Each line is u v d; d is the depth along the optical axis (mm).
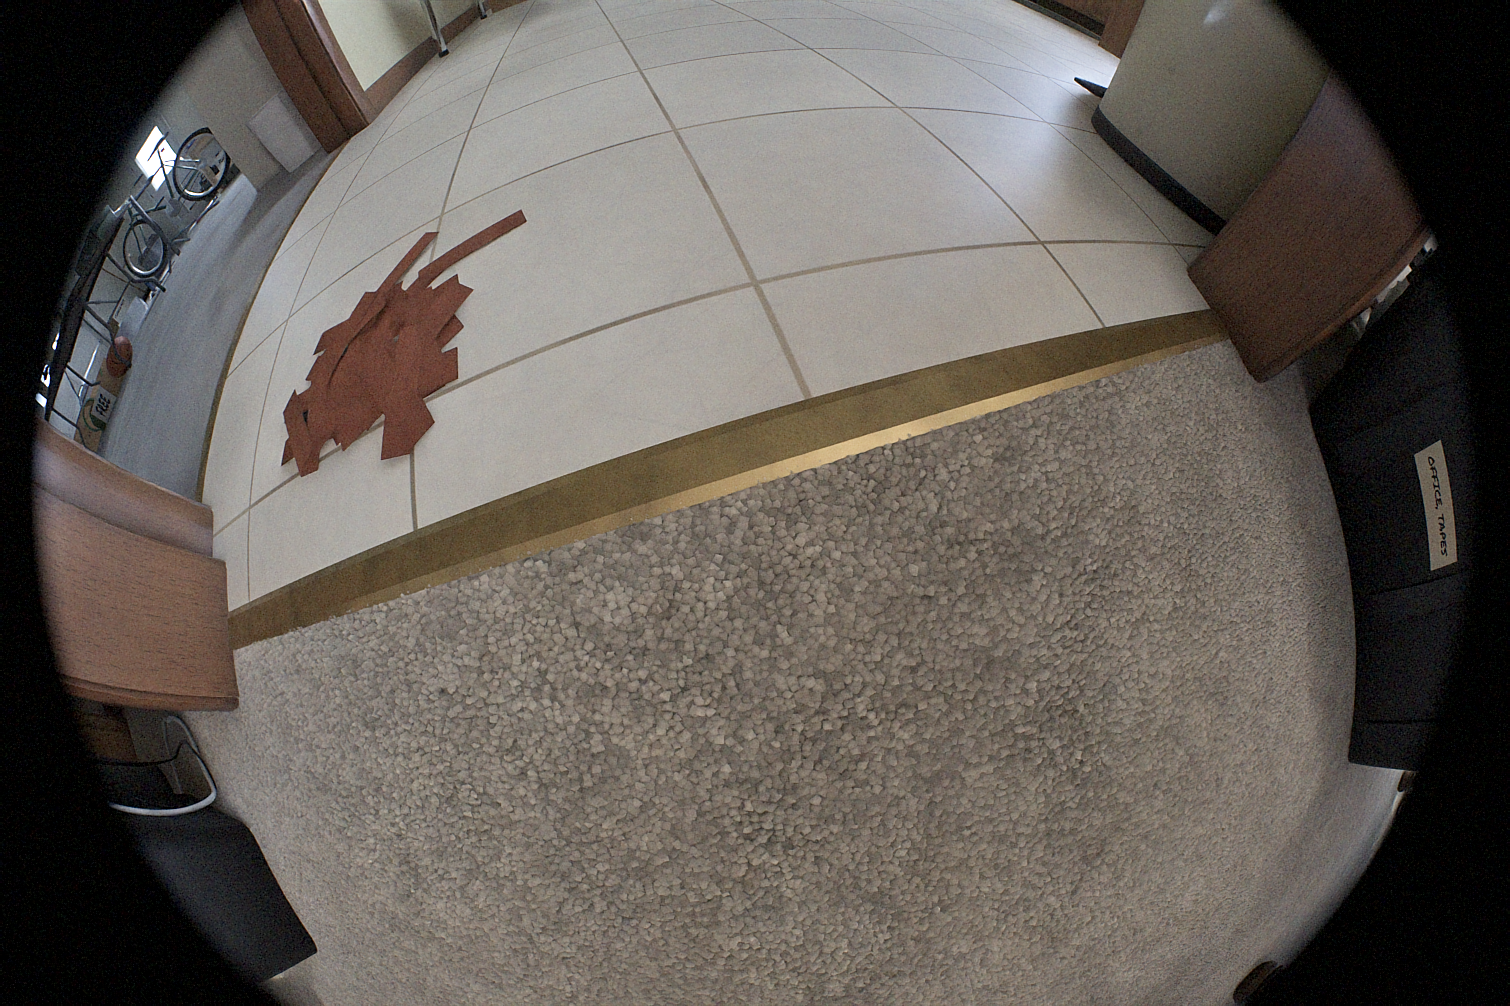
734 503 208
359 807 153
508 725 177
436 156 339
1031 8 905
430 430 223
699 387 225
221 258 416
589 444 217
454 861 149
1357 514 154
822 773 170
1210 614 179
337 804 150
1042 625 187
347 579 193
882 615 191
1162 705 166
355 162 391
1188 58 128
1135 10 210
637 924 144
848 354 229
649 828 162
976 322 236
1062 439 216
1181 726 160
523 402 226
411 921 124
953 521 203
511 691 182
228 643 173
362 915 116
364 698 176
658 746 174
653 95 339
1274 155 129
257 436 232
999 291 245
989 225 265
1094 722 170
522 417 223
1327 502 191
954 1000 112
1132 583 190
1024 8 862
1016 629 186
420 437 216
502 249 266
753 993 126
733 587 197
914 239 257
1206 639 173
